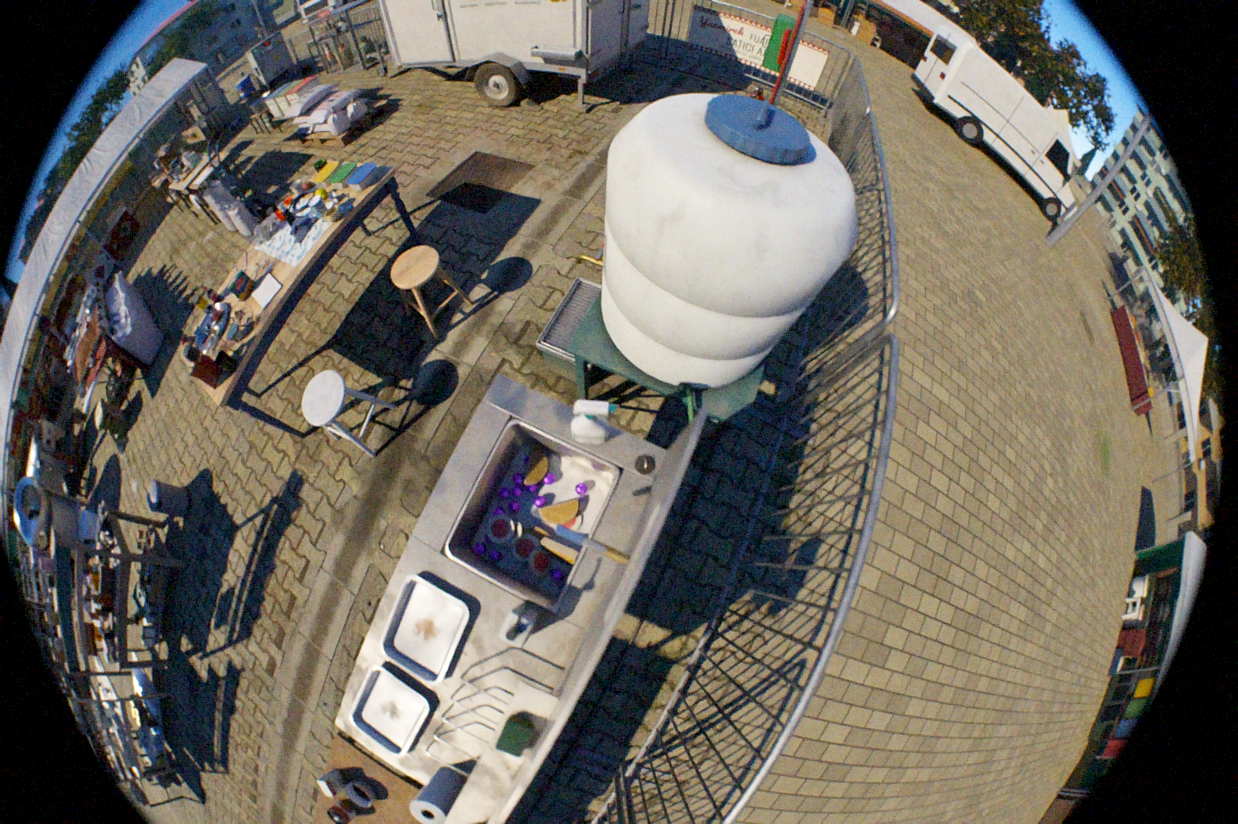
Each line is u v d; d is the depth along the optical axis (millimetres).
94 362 1229
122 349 1664
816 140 781
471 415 2060
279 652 1493
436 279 2355
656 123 741
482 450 1134
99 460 1619
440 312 2274
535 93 3245
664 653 1689
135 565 1399
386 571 1756
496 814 514
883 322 1176
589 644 727
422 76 3573
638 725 1549
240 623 1505
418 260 1867
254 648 1463
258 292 1413
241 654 1422
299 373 2102
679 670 1661
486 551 1239
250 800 849
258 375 2085
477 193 2645
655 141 716
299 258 1490
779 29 1434
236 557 1656
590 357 1401
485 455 1130
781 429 1939
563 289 2345
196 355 1080
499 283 2355
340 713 805
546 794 1369
